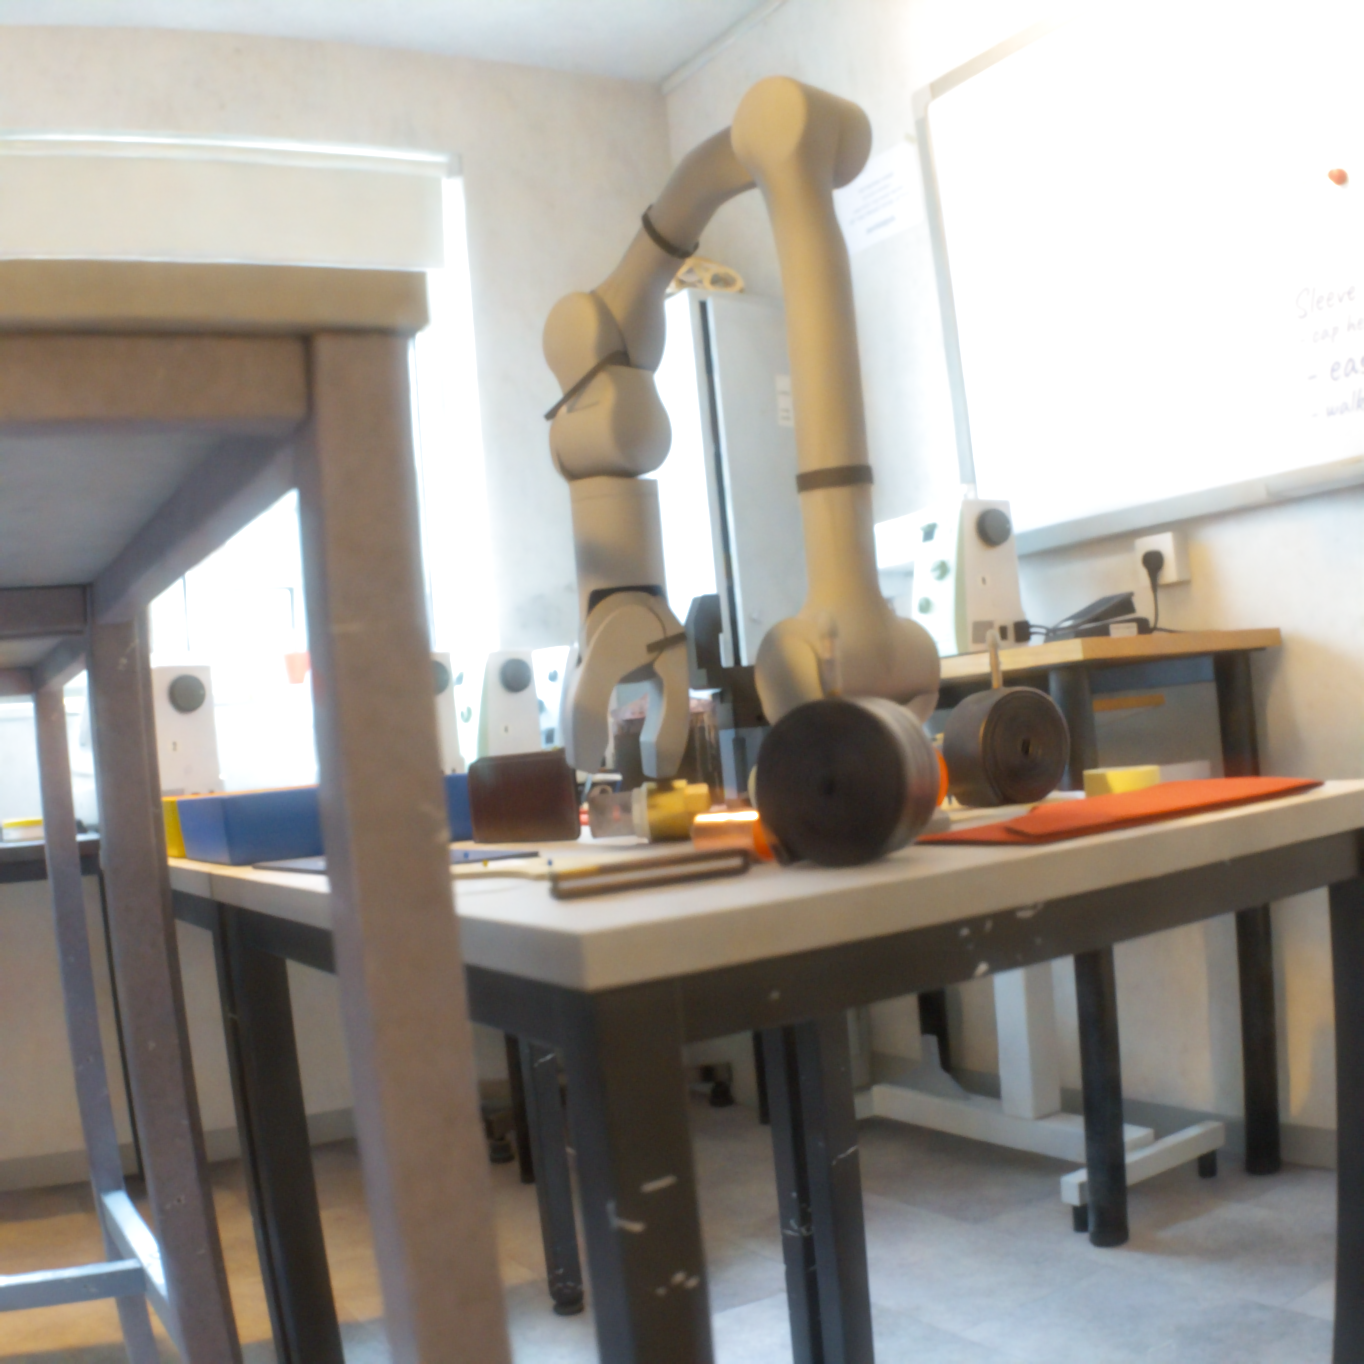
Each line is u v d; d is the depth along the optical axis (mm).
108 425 494
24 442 627
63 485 728
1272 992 2242
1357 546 2123
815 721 731
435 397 3568
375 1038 515
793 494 3242
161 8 2937
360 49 3302
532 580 3453
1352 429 2076
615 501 1021
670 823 1030
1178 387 2365
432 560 3556
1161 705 2492
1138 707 2319
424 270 541
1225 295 2259
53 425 482
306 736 2894
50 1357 1802
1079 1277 1923
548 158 3559
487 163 3467
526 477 3465
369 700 524
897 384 3044
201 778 2439
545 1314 1992
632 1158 576
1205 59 2228
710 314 3132
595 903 667
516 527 3441
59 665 1456
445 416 3581
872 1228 2251
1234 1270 1849
